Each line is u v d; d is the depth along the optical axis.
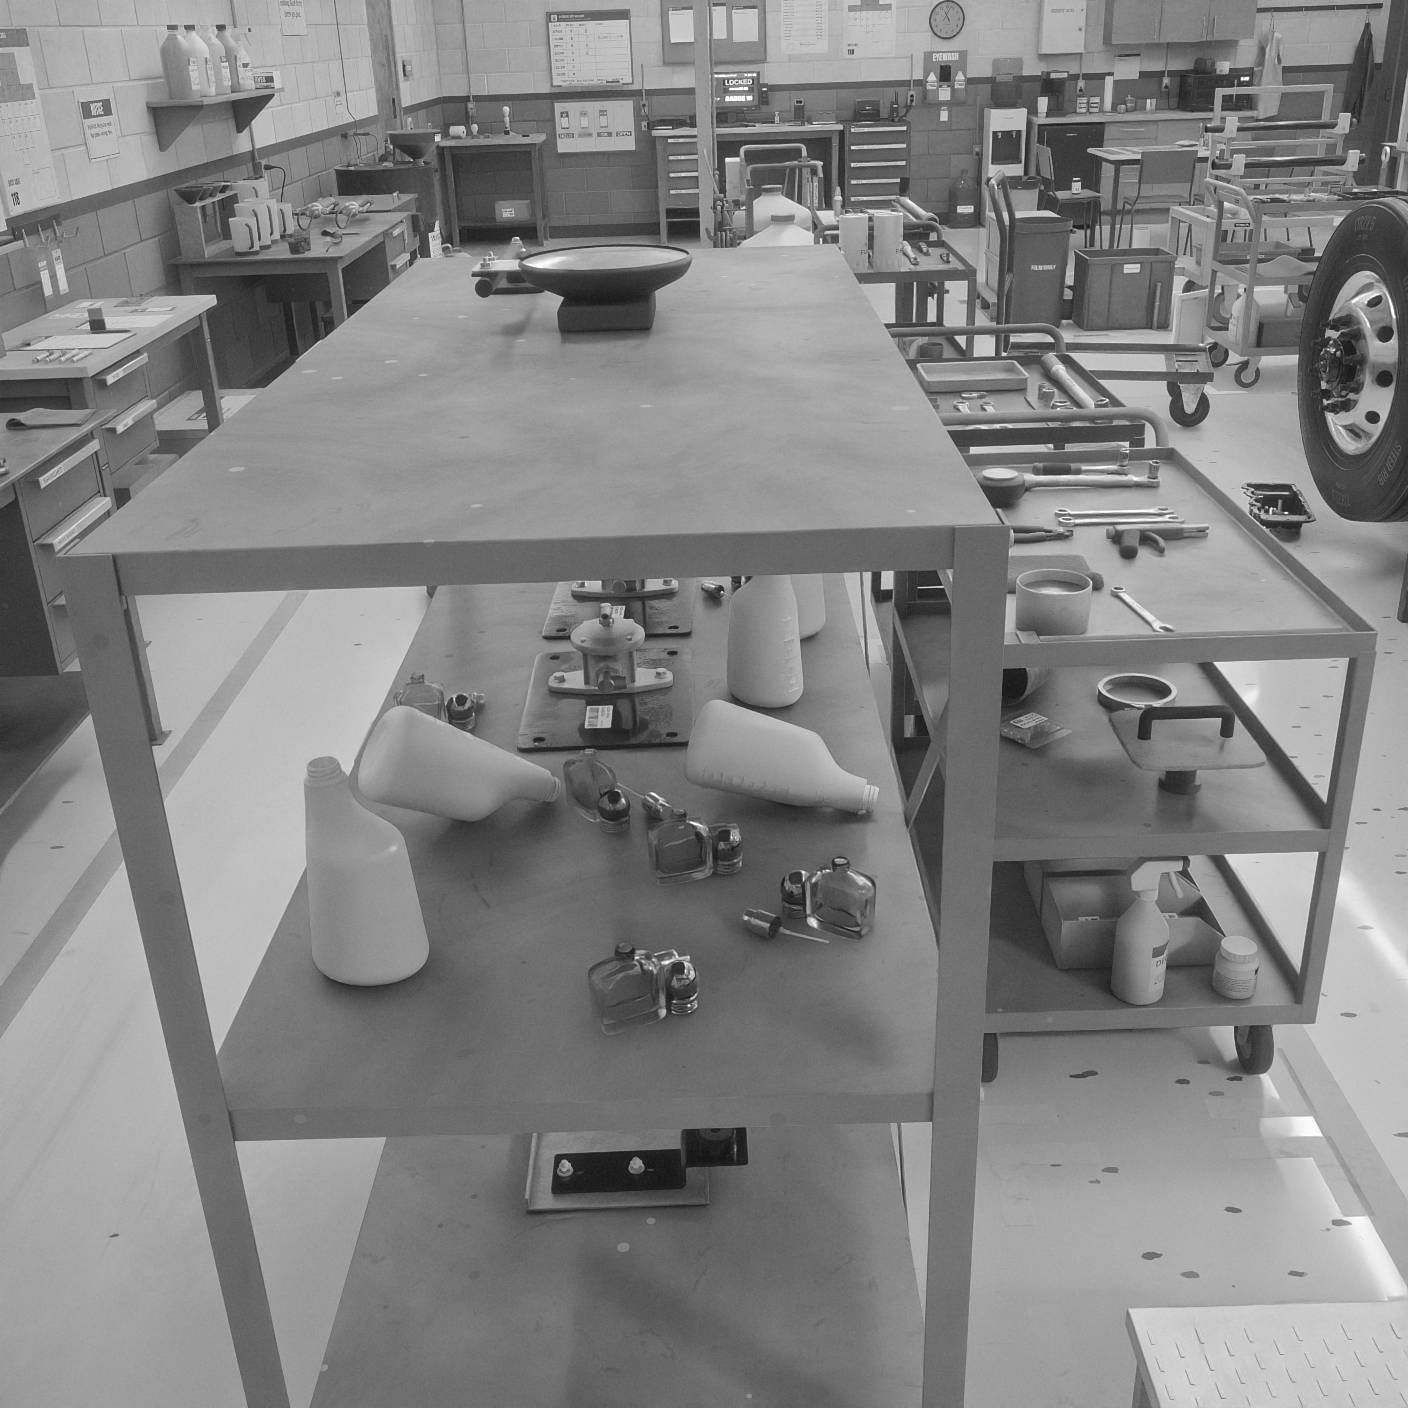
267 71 7.875
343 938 1.233
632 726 1.702
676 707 1.745
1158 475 3.105
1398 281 4.573
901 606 3.313
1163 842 2.369
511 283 1.826
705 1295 1.513
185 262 6.265
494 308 1.714
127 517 1.007
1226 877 2.926
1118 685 2.958
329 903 1.224
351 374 1.407
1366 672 2.247
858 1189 1.643
